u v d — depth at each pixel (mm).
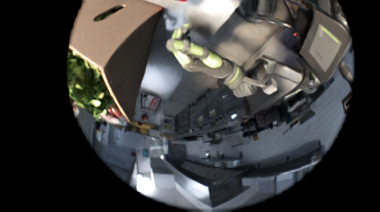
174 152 2645
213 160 1489
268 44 1352
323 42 185
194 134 1872
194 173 1514
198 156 2286
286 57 980
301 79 341
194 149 2611
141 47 177
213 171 1353
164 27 255
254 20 902
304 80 325
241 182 623
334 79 486
